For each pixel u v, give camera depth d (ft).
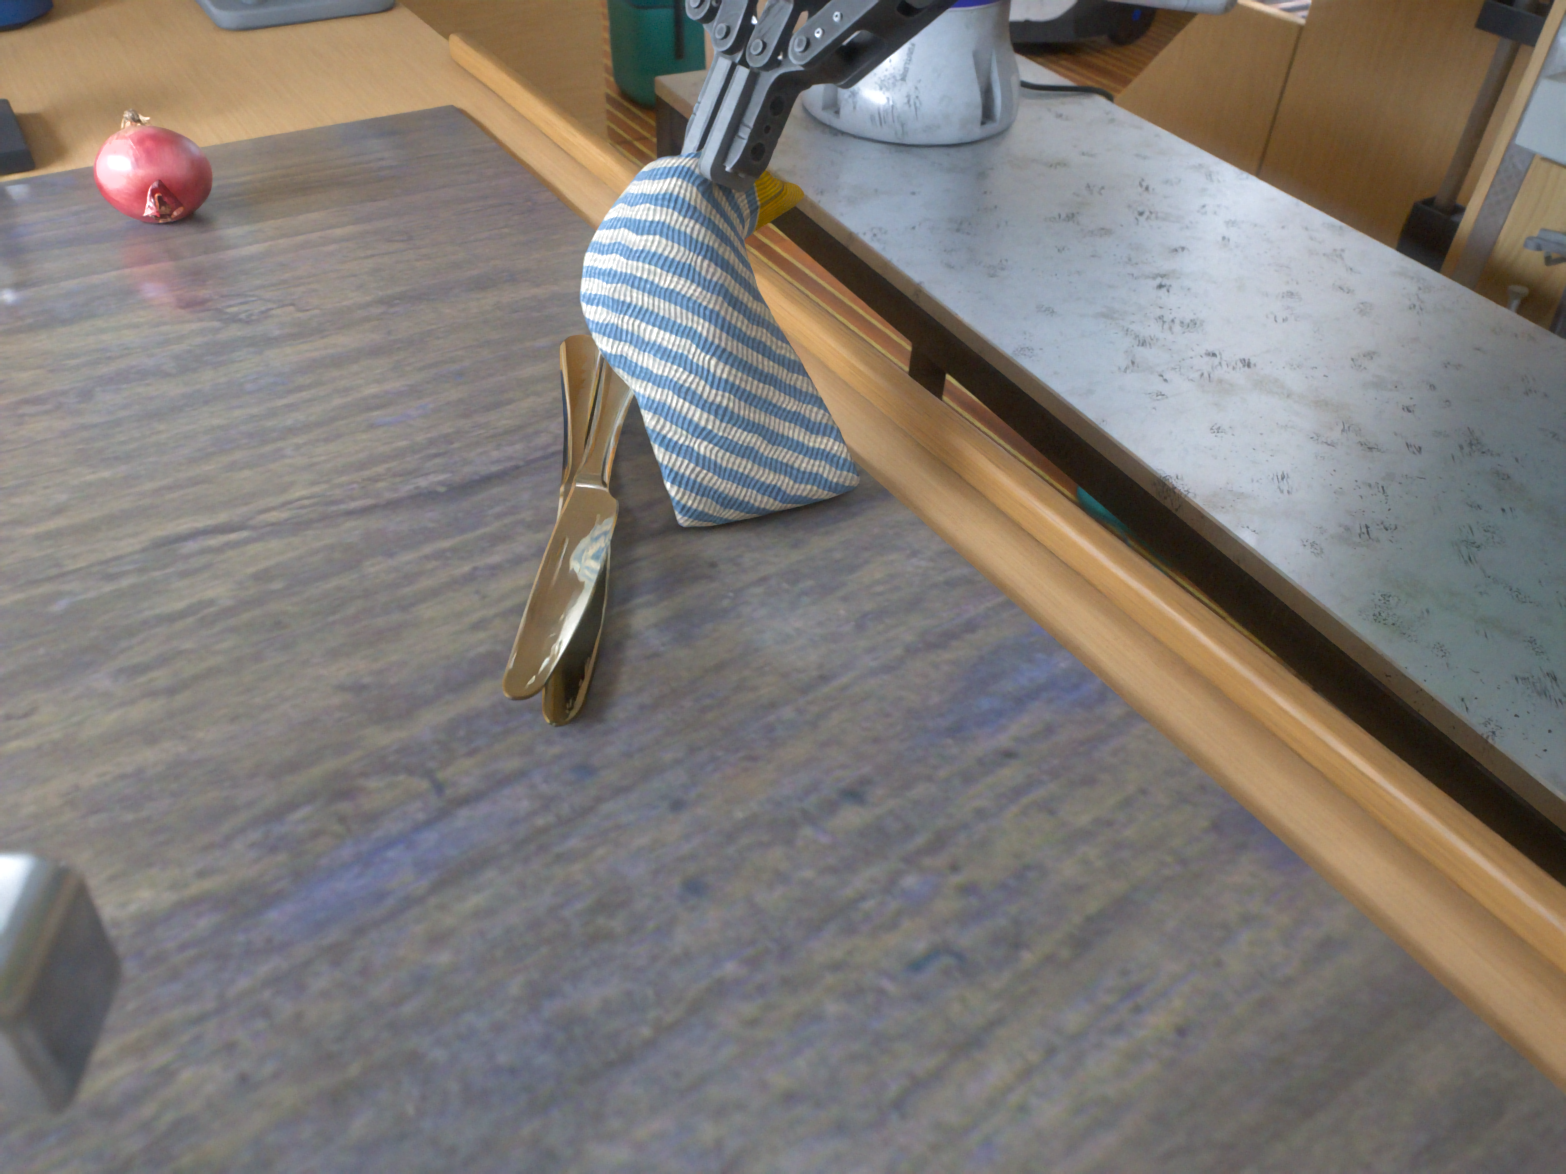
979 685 1.307
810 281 8.287
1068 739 1.254
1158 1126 0.951
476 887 1.090
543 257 2.006
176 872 1.088
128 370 1.700
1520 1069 0.999
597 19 6.588
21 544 1.413
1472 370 2.649
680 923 1.071
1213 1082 0.980
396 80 2.616
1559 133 3.407
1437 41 5.648
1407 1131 0.956
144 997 0.996
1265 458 2.358
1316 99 6.263
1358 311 2.832
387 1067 0.961
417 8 6.056
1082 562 1.441
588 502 1.447
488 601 1.374
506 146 2.370
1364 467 2.350
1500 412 2.524
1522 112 3.632
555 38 6.523
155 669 1.273
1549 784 1.760
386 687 1.268
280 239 2.017
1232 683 1.296
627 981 1.027
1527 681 1.920
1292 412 2.488
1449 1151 0.945
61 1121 0.917
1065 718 1.276
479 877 1.098
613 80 11.051
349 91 2.557
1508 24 3.631
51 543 1.417
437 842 1.125
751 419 1.436
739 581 1.417
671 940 1.058
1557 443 2.444
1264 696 1.264
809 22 1.263
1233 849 1.157
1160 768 1.229
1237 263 2.992
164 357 1.729
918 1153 0.928
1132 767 1.229
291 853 1.108
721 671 1.306
